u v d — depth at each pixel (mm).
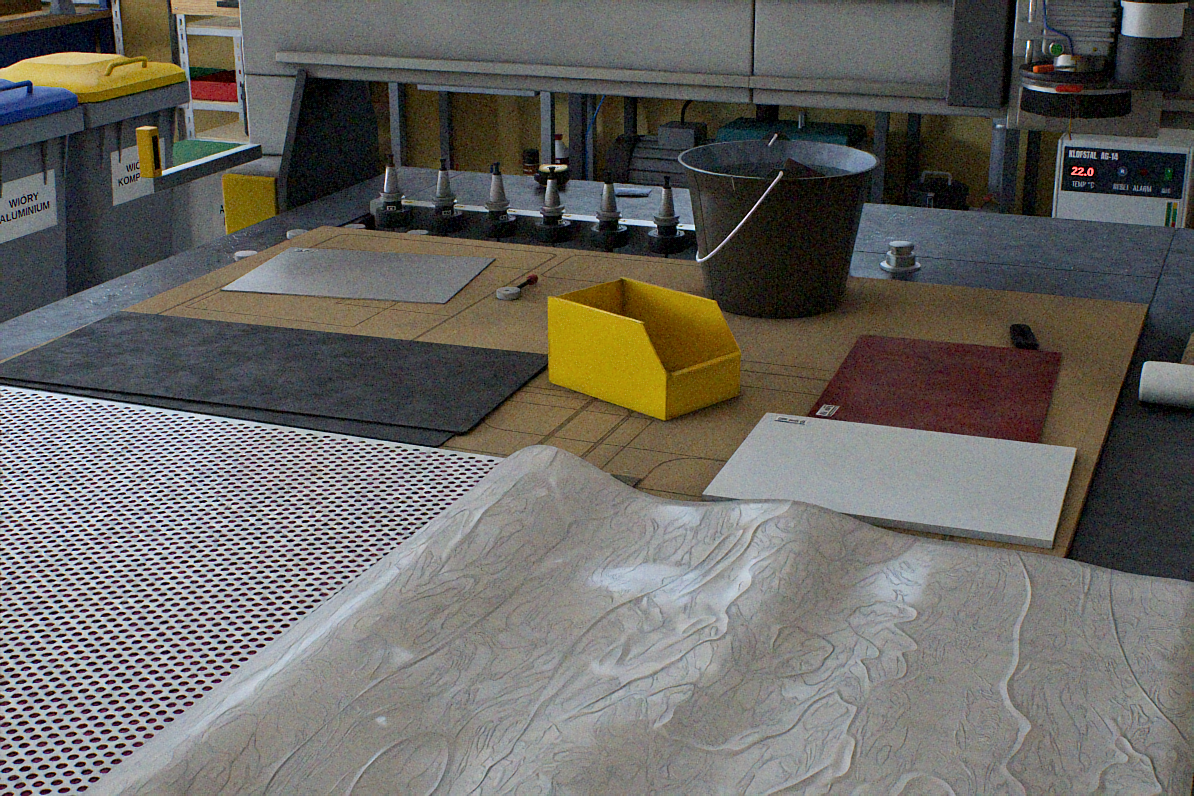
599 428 2197
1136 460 2116
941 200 5543
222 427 2195
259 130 3648
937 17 3025
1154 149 5093
